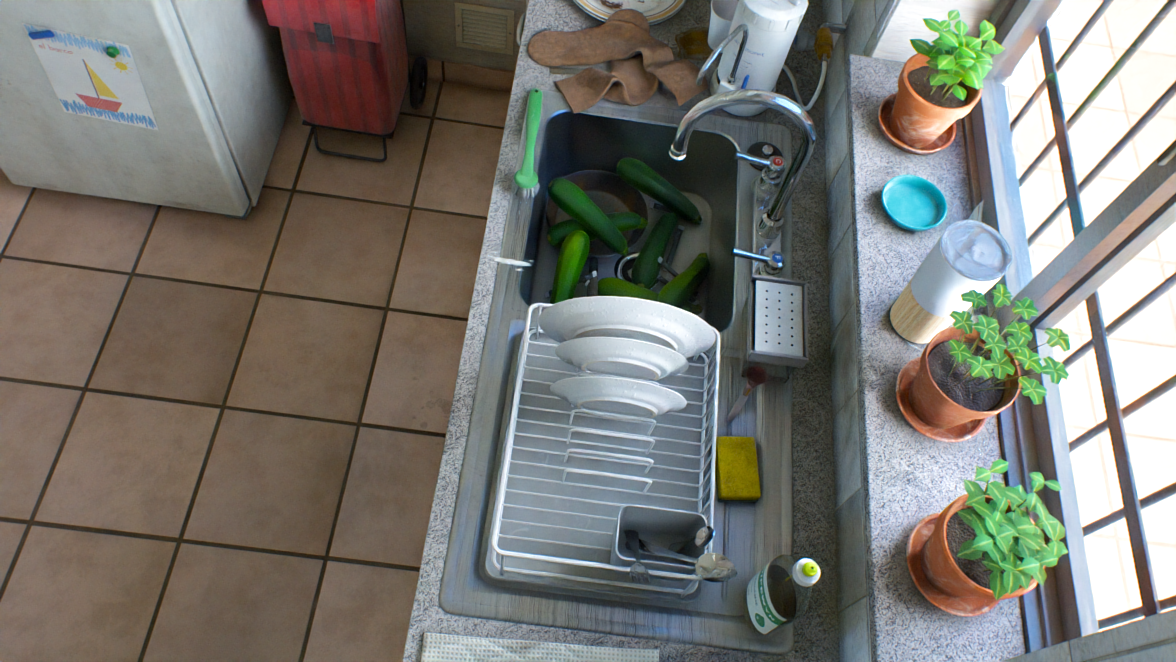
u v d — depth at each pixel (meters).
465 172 2.728
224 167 2.301
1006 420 1.239
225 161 2.296
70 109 2.151
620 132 1.747
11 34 1.954
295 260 2.528
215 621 2.072
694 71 1.735
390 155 2.729
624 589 1.305
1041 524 0.992
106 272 2.453
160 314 2.411
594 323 1.258
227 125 2.278
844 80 1.672
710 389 1.452
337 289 2.499
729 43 1.647
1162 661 0.657
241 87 2.336
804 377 1.497
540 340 1.479
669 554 1.242
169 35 1.914
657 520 1.271
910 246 1.371
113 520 2.153
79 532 2.133
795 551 1.358
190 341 2.384
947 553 1.031
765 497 1.391
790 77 1.795
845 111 1.637
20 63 2.030
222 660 2.036
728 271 1.627
